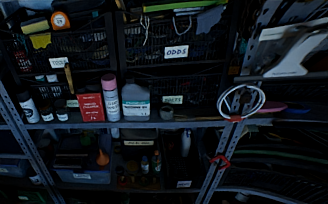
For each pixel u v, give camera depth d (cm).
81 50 80.2
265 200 138.6
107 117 93.6
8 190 173.4
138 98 82.4
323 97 83.1
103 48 82.4
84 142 131.7
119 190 128.9
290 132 119.2
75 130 155.6
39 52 90.0
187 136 126.8
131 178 126.1
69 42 83.8
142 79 85.0
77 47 80.6
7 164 137.9
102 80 80.9
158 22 69.9
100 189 131.7
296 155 102.3
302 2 51.6
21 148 118.0
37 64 88.9
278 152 103.5
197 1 67.2
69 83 89.1
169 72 94.4
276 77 58.4
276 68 56.4
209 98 85.9
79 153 132.2
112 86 81.1
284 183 102.8
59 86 99.1
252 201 138.2
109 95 83.5
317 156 110.5
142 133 129.0
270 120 77.7
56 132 158.0
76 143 139.1
